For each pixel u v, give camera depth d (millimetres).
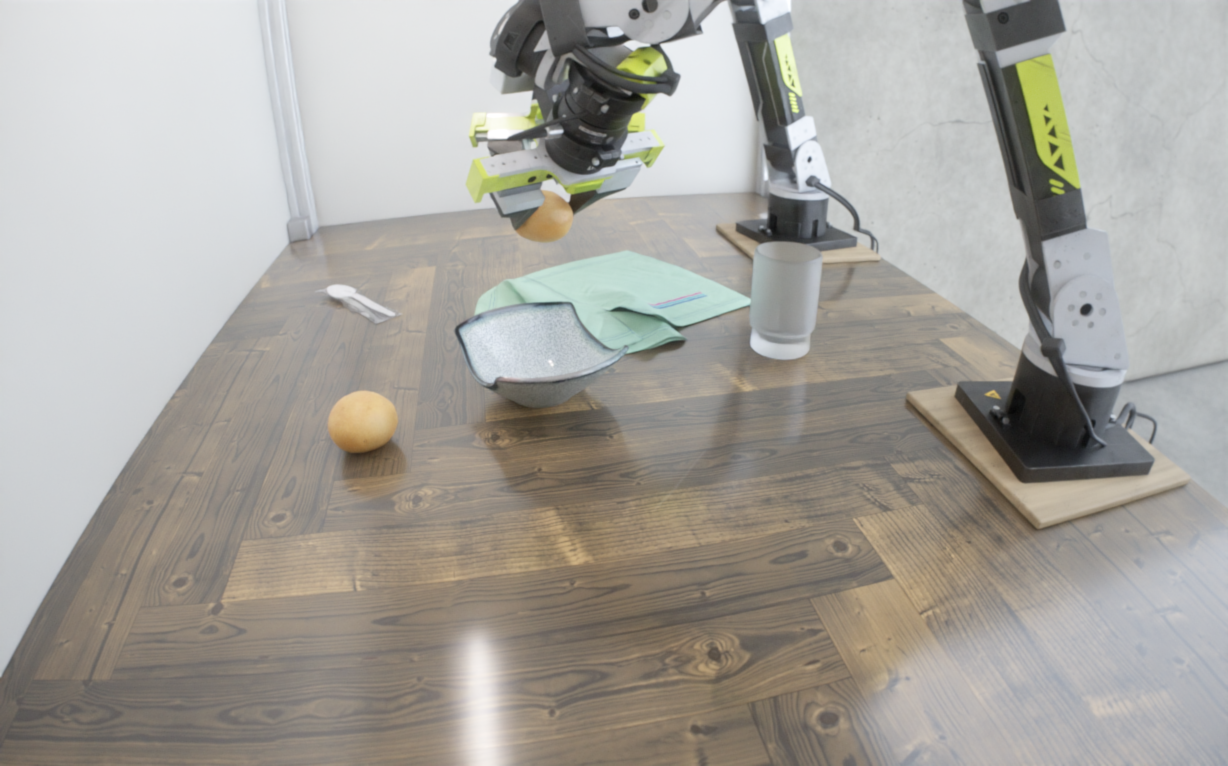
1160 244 1814
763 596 410
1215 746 272
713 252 992
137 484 510
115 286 540
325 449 558
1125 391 2057
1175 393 2036
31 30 388
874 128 1408
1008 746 300
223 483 514
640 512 485
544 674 362
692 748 318
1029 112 394
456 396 634
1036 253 476
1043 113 391
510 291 843
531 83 542
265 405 625
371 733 324
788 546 449
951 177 1516
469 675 360
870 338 731
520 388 545
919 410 592
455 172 1206
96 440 491
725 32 1165
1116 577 396
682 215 1176
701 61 1186
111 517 470
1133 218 1729
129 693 329
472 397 632
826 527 464
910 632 376
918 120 1421
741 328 756
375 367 690
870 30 1290
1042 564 415
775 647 374
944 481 503
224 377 680
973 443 532
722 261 956
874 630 380
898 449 544
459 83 1126
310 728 323
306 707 335
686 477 520
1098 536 434
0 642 330
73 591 396
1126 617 364
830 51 1298
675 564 438
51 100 427
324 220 1197
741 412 601
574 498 500
